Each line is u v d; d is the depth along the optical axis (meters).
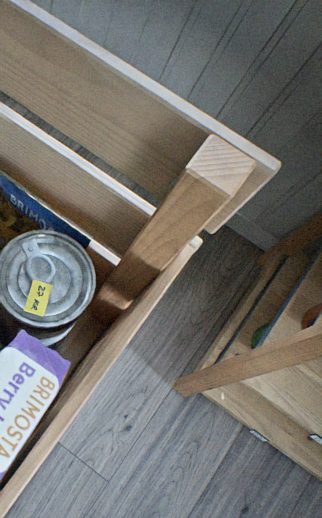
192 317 1.356
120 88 0.245
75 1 1.168
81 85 0.261
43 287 0.332
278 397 0.999
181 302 1.366
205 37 1.031
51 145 0.326
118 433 1.264
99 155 0.298
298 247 1.255
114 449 1.253
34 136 0.328
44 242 0.345
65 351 0.434
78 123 0.287
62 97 0.278
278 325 1.041
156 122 0.247
